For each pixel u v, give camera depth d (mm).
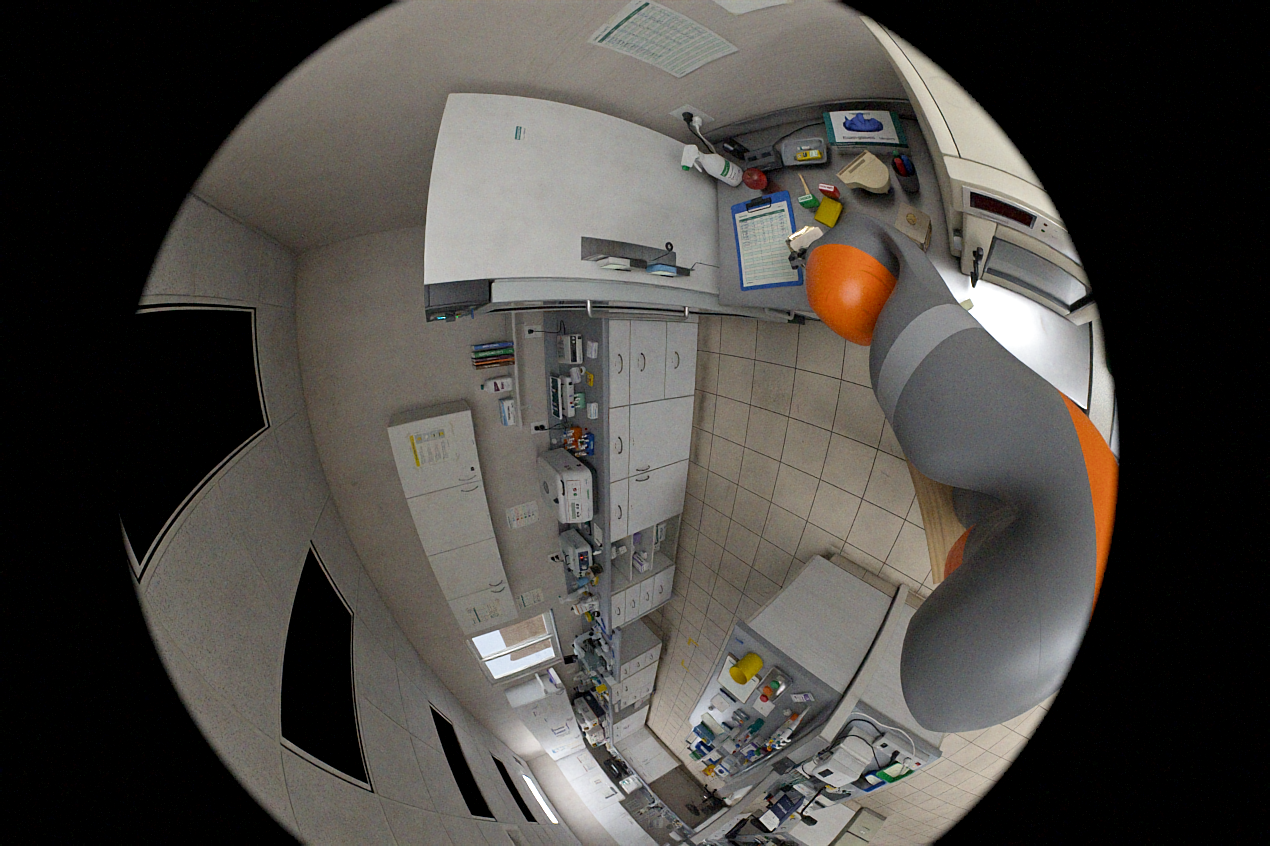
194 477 258
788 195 613
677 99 488
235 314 442
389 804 403
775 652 1047
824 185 467
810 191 554
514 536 2499
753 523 2137
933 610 101
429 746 1231
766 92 360
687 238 875
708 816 2846
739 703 1254
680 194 796
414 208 1068
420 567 2083
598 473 2035
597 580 2482
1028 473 57
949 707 50
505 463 2255
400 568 1982
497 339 1920
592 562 2426
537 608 2912
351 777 360
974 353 96
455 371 1835
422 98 311
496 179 523
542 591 2871
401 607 2057
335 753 392
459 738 1893
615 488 2110
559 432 2400
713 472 2395
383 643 1542
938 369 124
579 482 1961
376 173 603
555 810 3145
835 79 186
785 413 1753
